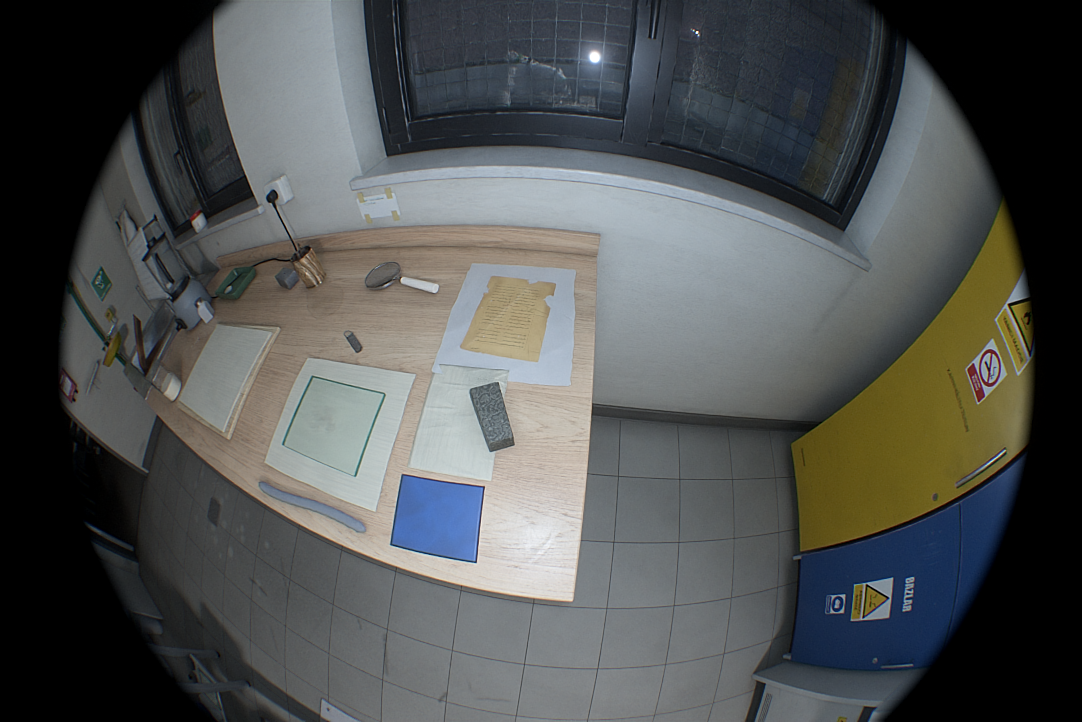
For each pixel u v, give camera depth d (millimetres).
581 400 534
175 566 609
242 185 623
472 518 420
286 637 712
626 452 1398
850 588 568
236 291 672
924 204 278
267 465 426
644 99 485
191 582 619
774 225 551
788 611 872
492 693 761
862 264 527
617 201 630
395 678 742
